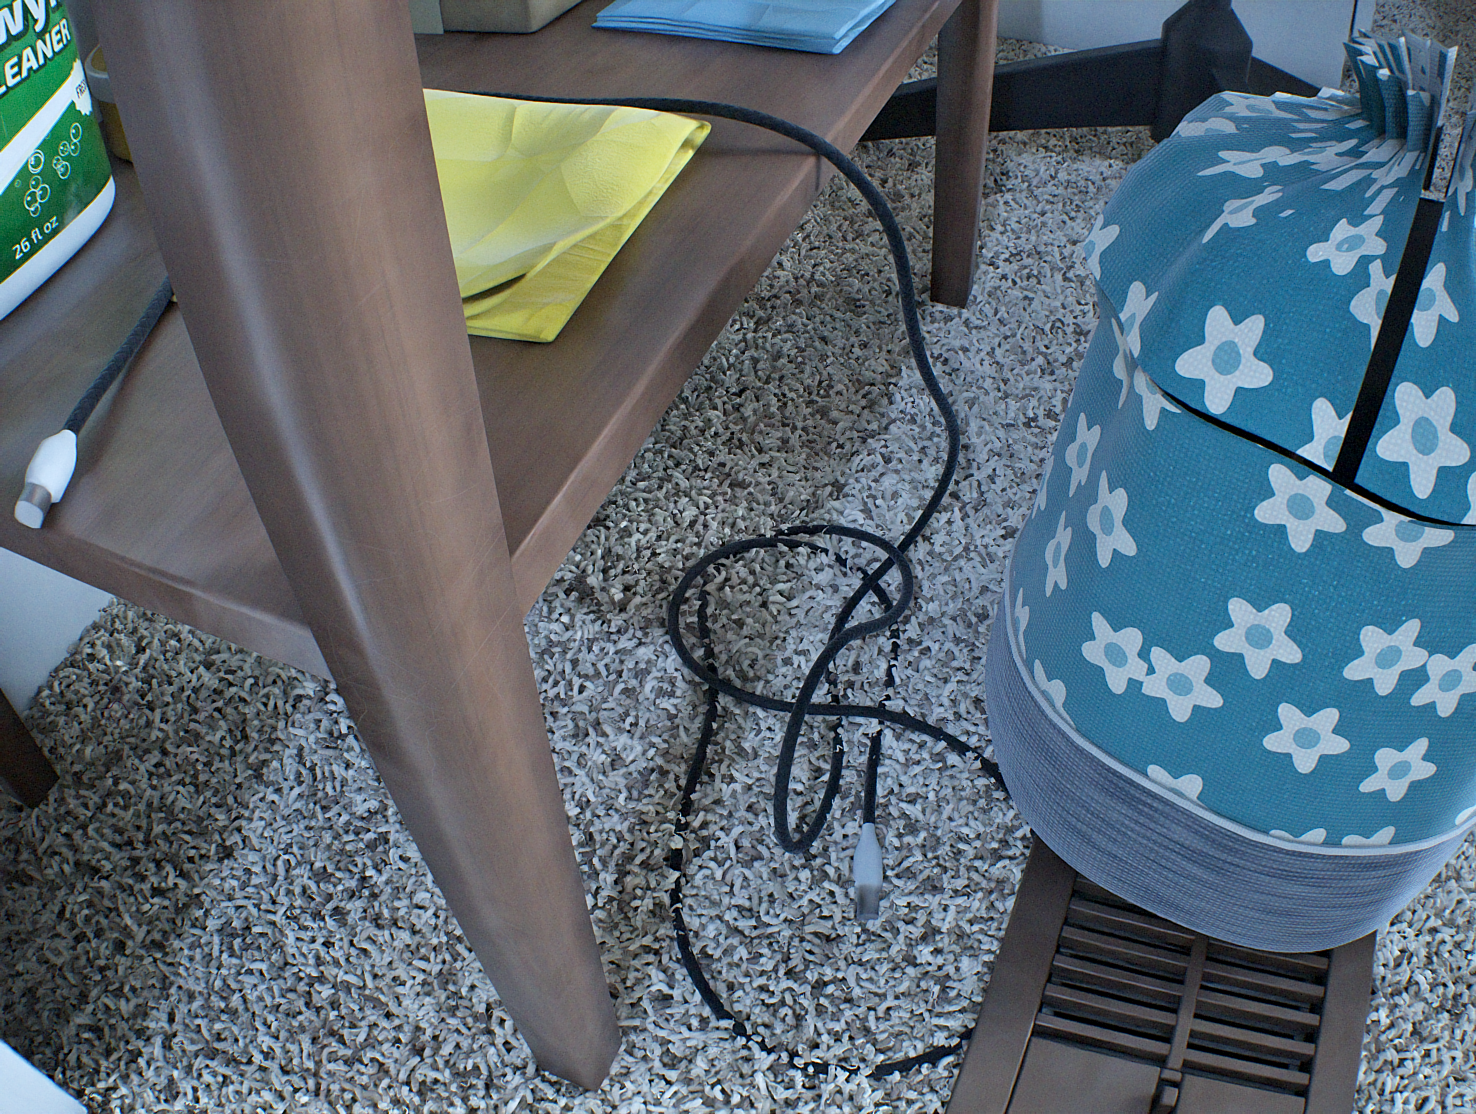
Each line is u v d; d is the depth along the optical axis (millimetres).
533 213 303
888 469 566
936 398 435
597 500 253
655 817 441
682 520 554
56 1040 368
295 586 199
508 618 222
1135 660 320
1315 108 290
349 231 147
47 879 425
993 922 401
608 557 535
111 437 260
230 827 441
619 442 257
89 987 387
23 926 407
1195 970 376
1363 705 282
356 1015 385
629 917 416
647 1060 374
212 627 231
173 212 144
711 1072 372
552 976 294
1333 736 291
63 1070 363
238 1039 380
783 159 335
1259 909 346
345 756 463
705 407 607
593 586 530
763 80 378
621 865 431
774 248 321
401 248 159
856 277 687
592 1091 368
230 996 387
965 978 388
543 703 486
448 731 213
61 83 299
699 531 542
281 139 129
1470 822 316
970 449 577
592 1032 340
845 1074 365
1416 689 276
